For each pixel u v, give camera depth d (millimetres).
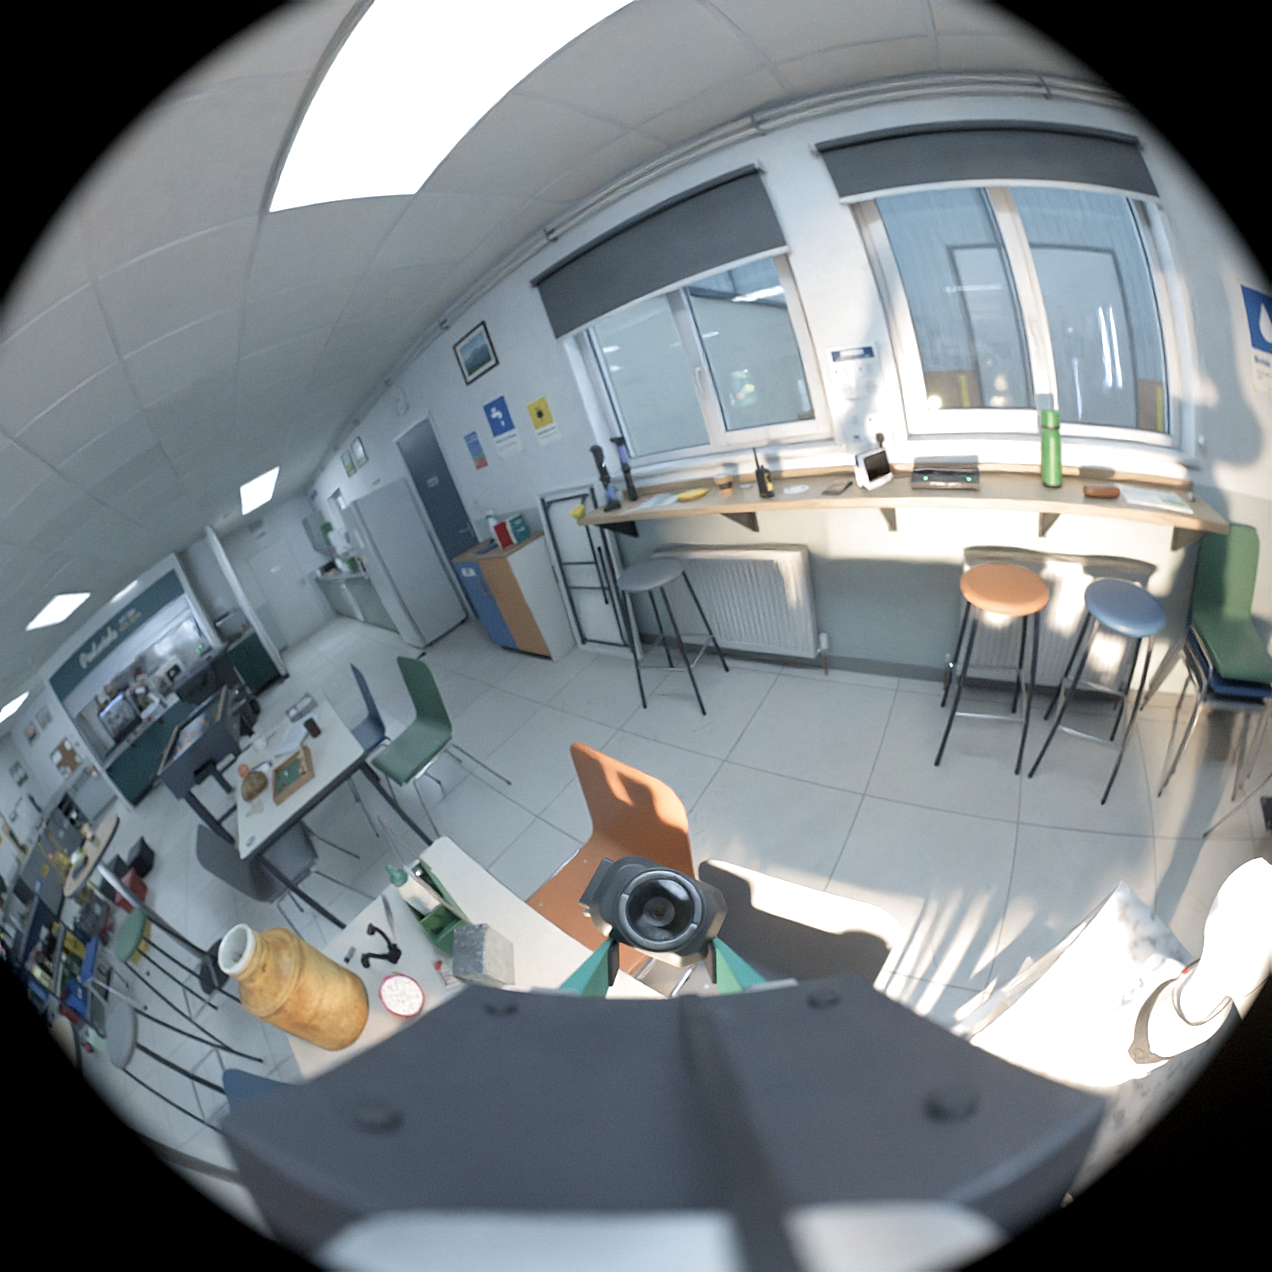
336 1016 490
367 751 2077
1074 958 296
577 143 956
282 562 6900
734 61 525
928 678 1889
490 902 811
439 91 447
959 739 1543
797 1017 54
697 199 1220
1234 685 481
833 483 1551
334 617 7779
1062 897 789
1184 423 591
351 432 4233
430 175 850
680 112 837
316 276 1131
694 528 2302
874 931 541
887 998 52
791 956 694
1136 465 807
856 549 1815
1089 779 1051
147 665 4630
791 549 1939
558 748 2378
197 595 4528
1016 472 1177
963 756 1465
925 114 527
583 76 561
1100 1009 194
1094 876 763
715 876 728
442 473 3472
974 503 1110
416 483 3855
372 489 4635
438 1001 599
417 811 2196
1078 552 1140
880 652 2011
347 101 326
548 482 2760
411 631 4234
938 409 1364
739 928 757
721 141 969
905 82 438
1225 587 590
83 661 2623
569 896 1087
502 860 1773
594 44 416
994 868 1024
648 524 2474
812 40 364
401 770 1825
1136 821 784
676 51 478
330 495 5931
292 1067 775
